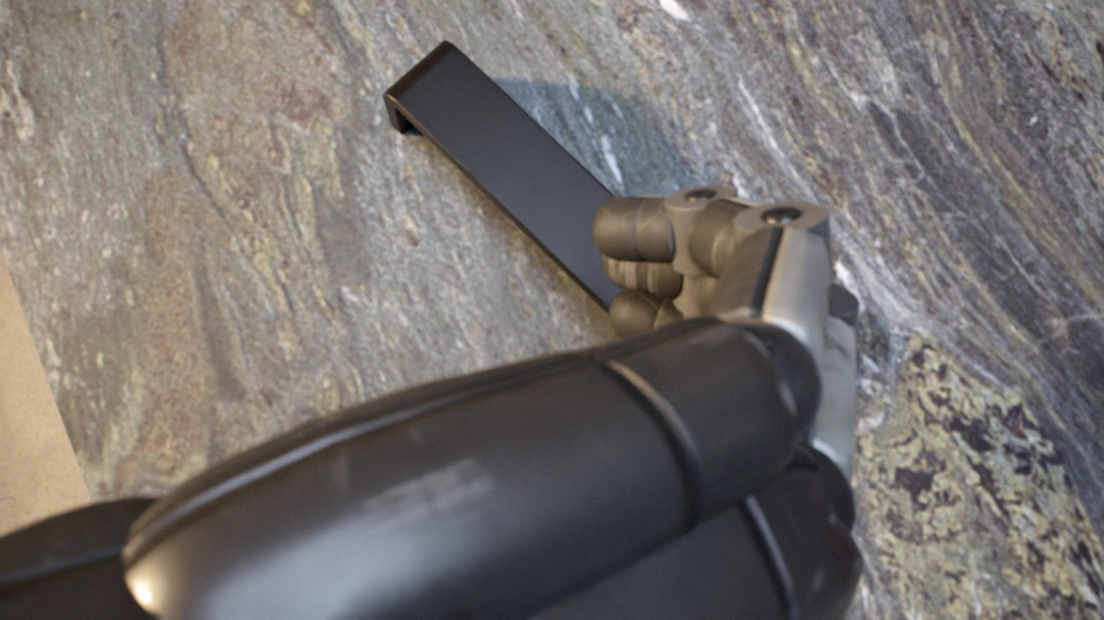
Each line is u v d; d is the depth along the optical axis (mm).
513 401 66
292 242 243
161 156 247
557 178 219
